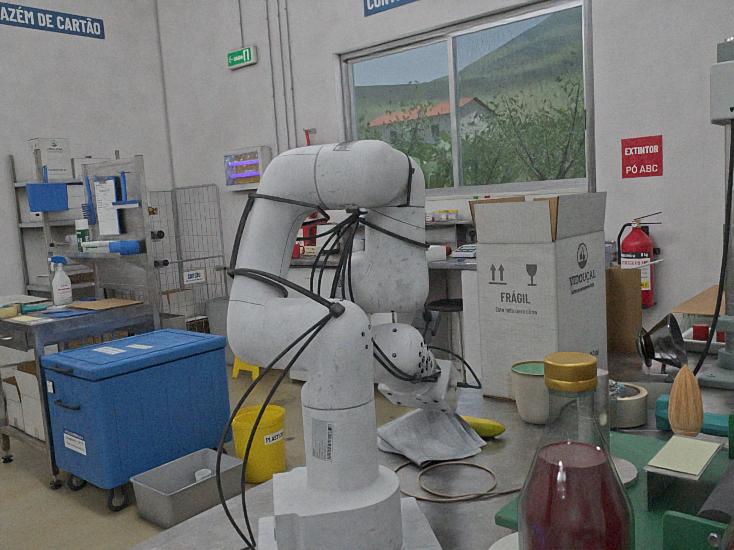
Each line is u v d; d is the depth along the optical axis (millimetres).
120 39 5831
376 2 4441
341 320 670
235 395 4451
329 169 749
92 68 5643
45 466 3395
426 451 994
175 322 3577
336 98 4801
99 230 3711
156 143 6130
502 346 1232
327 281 4272
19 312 3406
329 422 675
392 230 813
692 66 3241
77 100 5551
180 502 2616
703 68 3211
